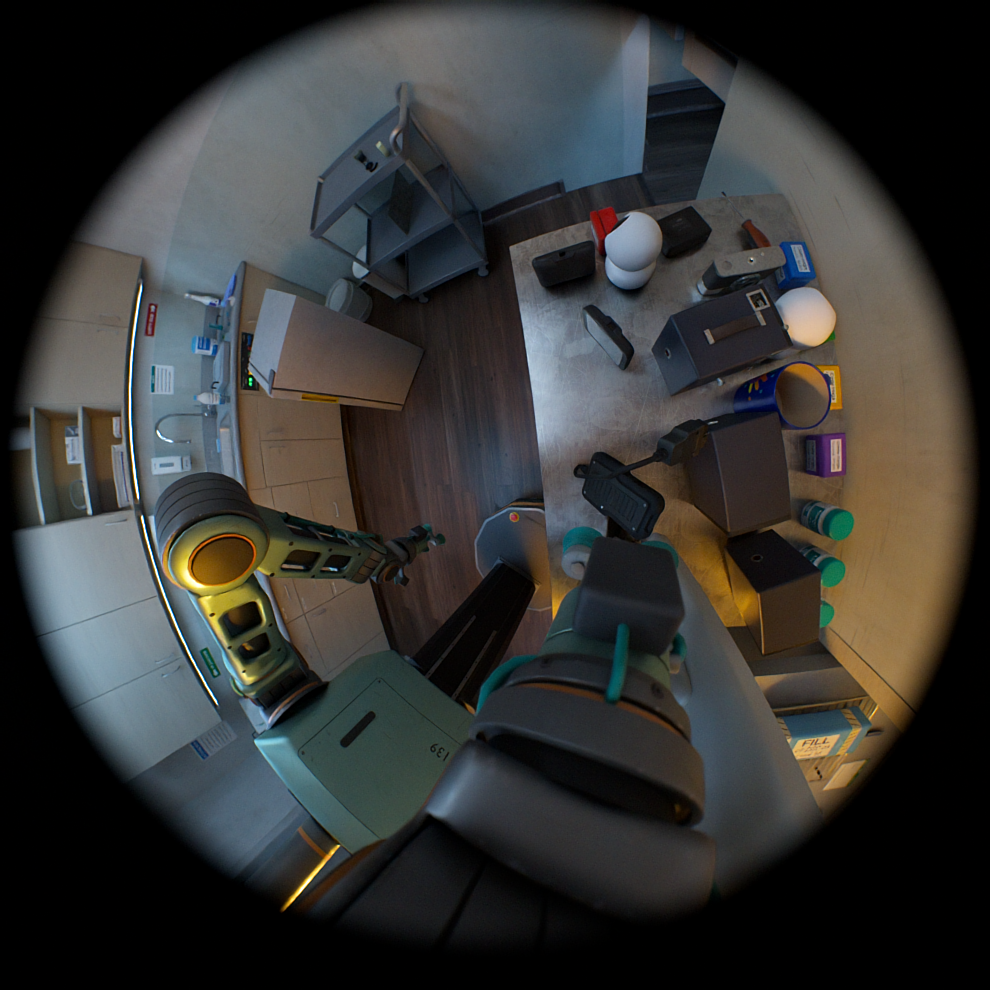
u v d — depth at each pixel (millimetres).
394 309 1567
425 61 330
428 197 833
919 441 103
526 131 644
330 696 282
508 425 1331
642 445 346
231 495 169
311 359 919
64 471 453
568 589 423
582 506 396
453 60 339
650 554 78
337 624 1536
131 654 524
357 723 262
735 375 274
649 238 212
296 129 441
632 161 748
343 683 312
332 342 959
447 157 750
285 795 788
